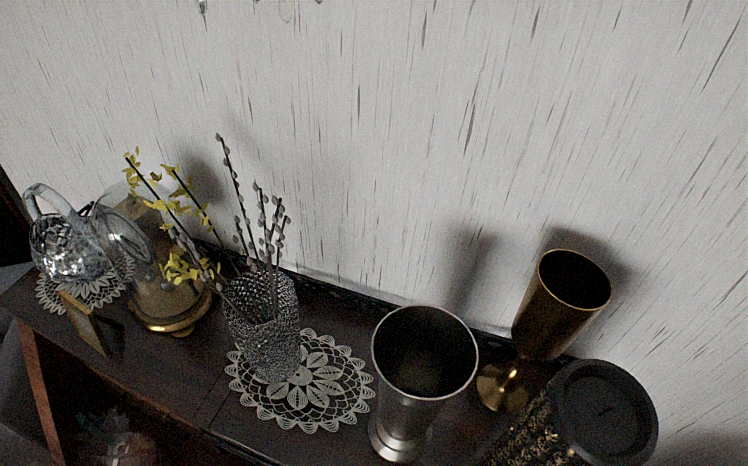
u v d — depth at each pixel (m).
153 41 0.473
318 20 0.388
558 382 0.315
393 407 0.378
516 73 0.356
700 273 0.414
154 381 0.538
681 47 0.285
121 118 0.597
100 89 0.569
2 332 1.330
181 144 0.586
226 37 0.436
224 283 0.689
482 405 0.545
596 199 0.408
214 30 0.434
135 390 0.530
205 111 0.524
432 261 0.561
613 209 0.408
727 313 0.433
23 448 1.019
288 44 0.417
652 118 0.332
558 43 0.324
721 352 0.476
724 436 0.593
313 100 0.455
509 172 0.428
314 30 0.397
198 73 0.485
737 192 0.340
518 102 0.373
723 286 0.412
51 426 0.733
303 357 0.589
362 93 0.428
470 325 0.626
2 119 0.748
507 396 0.538
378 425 0.491
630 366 0.560
